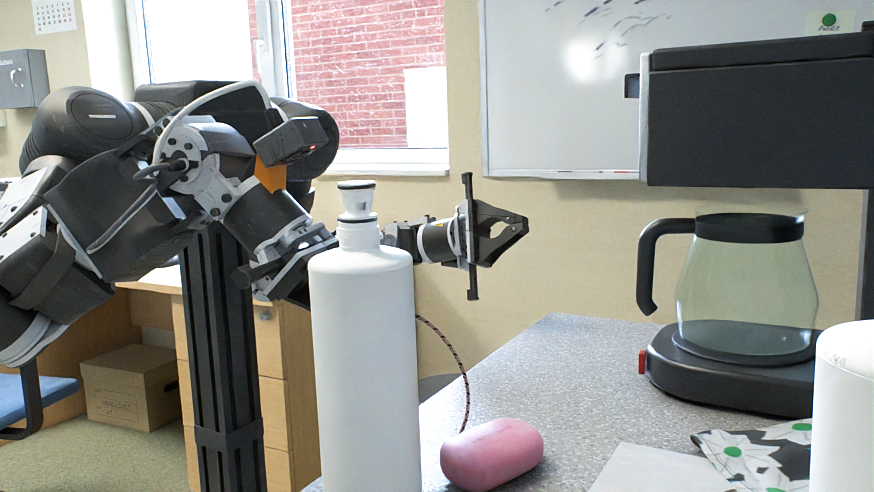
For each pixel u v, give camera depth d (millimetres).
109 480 2439
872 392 252
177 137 553
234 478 905
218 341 869
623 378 751
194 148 551
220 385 879
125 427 2857
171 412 2897
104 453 2642
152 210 567
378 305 465
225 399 884
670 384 689
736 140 616
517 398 708
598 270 2144
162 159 561
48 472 2515
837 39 569
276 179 570
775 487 517
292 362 1935
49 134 680
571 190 2145
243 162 594
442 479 555
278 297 546
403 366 483
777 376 637
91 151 689
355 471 482
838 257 1824
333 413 481
